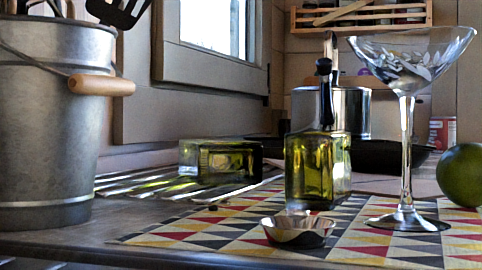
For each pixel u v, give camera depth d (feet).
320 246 1.476
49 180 1.702
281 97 6.497
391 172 3.651
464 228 1.768
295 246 1.455
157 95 3.388
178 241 1.550
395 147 3.453
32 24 1.622
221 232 1.677
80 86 1.626
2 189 1.665
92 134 1.815
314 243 1.457
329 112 3.812
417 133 6.145
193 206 2.184
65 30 1.671
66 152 1.726
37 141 1.670
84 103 1.756
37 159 1.676
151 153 3.460
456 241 1.578
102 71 1.823
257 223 1.825
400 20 5.880
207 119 4.159
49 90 1.667
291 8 6.161
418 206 2.209
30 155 1.667
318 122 3.888
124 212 2.033
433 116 6.035
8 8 1.681
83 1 2.601
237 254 1.415
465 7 5.938
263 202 2.281
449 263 1.335
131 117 3.094
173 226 1.763
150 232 1.668
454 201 2.159
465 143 2.160
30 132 1.659
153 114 3.341
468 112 5.933
